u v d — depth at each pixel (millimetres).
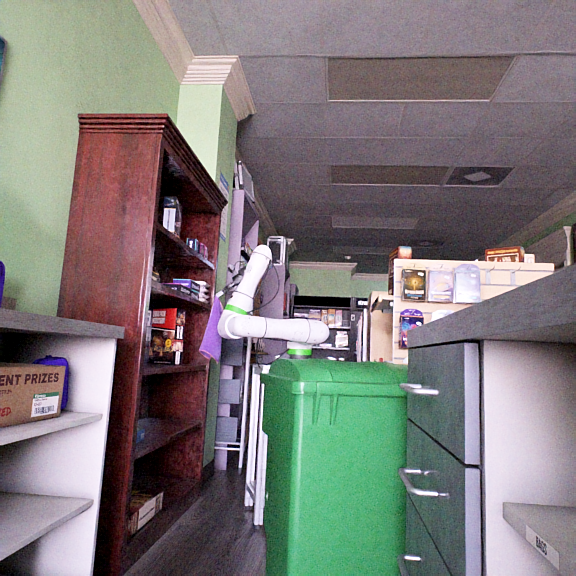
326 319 8190
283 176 5398
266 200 6262
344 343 8111
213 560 2019
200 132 3318
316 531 1285
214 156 3280
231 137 3685
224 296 3634
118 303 1973
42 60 1845
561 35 2900
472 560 574
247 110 3892
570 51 3038
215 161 3274
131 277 1985
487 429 586
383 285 11240
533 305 396
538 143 4305
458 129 4120
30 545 1557
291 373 1450
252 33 3019
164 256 2739
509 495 572
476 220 6677
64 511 1429
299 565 1263
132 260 1997
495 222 6722
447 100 3677
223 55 3255
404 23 2863
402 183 5446
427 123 4042
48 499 1533
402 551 1329
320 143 4524
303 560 1267
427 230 7301
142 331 1946
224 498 2888
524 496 570
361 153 4695
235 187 4063
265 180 5552
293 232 7814
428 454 821
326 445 1323
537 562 558
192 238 3135
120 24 2469
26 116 1764
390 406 1379
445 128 4112
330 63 3297
